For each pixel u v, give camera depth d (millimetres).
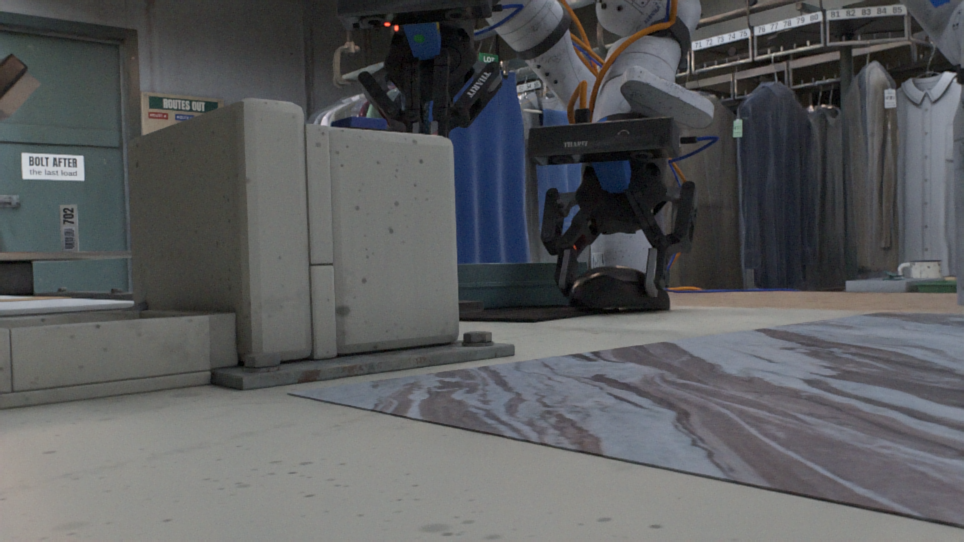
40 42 4600
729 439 234
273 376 369
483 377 372
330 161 416
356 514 178
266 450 243
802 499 178
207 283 420
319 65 5576
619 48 844
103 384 354
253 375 364
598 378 358
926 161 3368
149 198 473
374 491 196
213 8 5129
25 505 193
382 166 433
